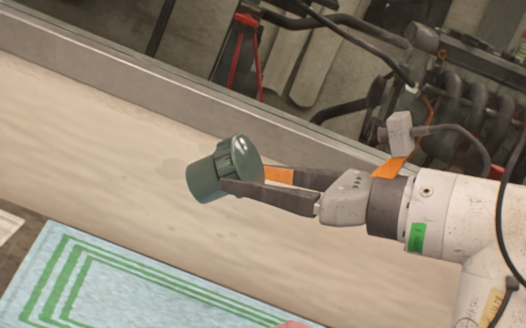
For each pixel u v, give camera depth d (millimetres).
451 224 960
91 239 1284
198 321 1193
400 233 989
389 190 988
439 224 963
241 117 1340
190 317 1194
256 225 1314
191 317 1195
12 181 1302
